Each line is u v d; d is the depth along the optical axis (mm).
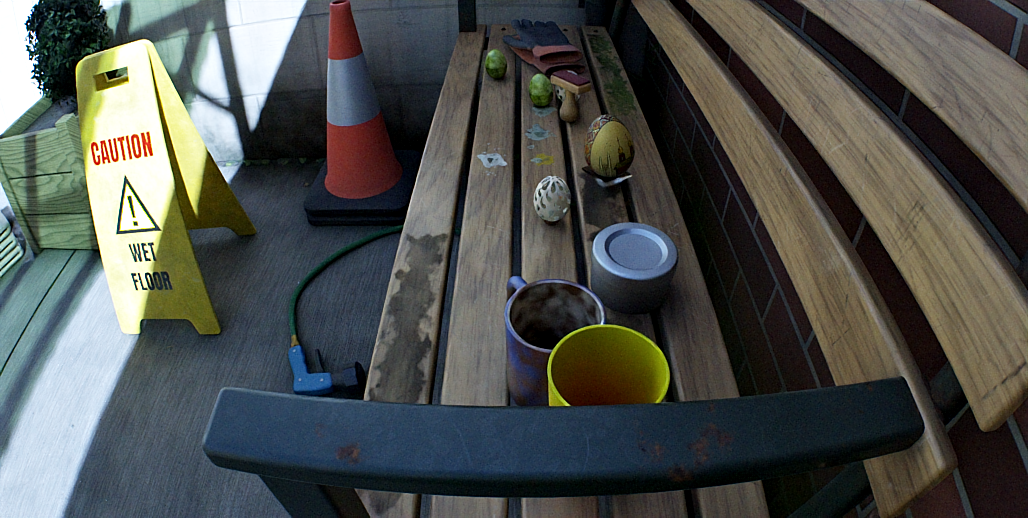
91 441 822
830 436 236
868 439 232
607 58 1114
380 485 235
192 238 1338
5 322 1033
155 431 872
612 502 407
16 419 810
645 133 862
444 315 1150
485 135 850
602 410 258
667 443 242
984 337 200
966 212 232
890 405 245
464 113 909
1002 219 271
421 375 504
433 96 1526
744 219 799
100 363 982
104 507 716
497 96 960
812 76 400
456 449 241
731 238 854
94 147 884
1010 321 183
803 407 252
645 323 555
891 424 236
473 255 636
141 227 965
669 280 551
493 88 986
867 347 300
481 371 509
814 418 246
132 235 969
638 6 955
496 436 247
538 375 427
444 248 645
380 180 1382
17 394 864
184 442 864
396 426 249
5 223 1163
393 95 1521
